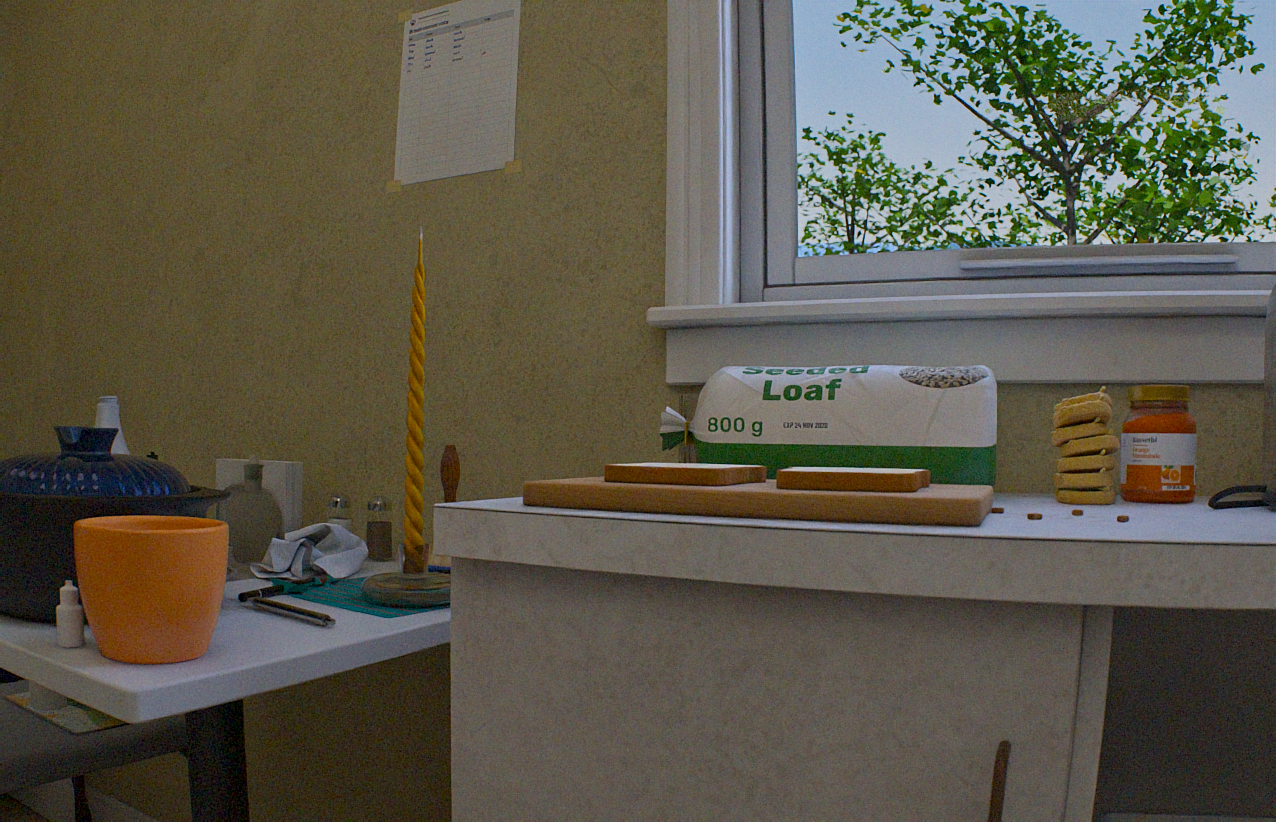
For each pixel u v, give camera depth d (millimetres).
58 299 1814
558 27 1240
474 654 694
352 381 1388
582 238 1210
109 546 601
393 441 1347
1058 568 489
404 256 1349
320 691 1406
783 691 582
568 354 1214
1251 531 489
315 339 1429
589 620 649
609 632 641
